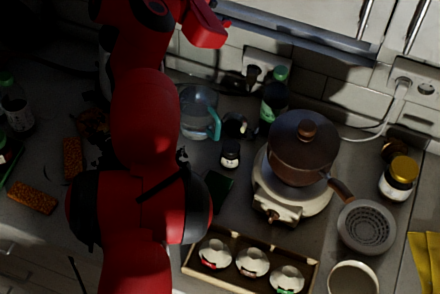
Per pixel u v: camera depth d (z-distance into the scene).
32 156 1.540
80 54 1.728
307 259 1.394
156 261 0.842
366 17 0.881
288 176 1.362
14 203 1.467
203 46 1.280
